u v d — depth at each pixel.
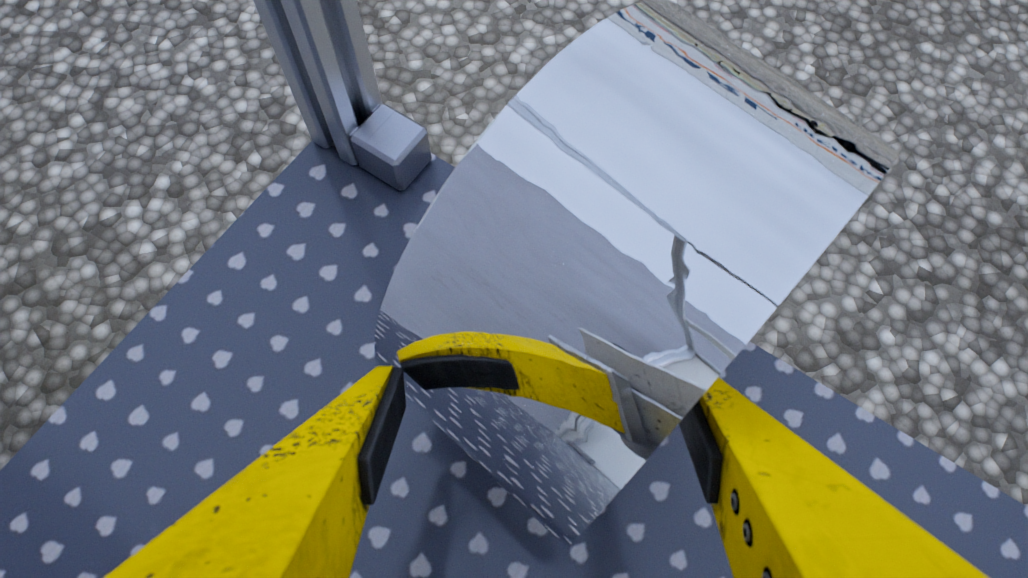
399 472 0.203
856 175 0.118
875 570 0.079
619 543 0.196
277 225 0.234
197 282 0.225
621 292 0.112
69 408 0.208
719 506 0.115
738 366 0.218
